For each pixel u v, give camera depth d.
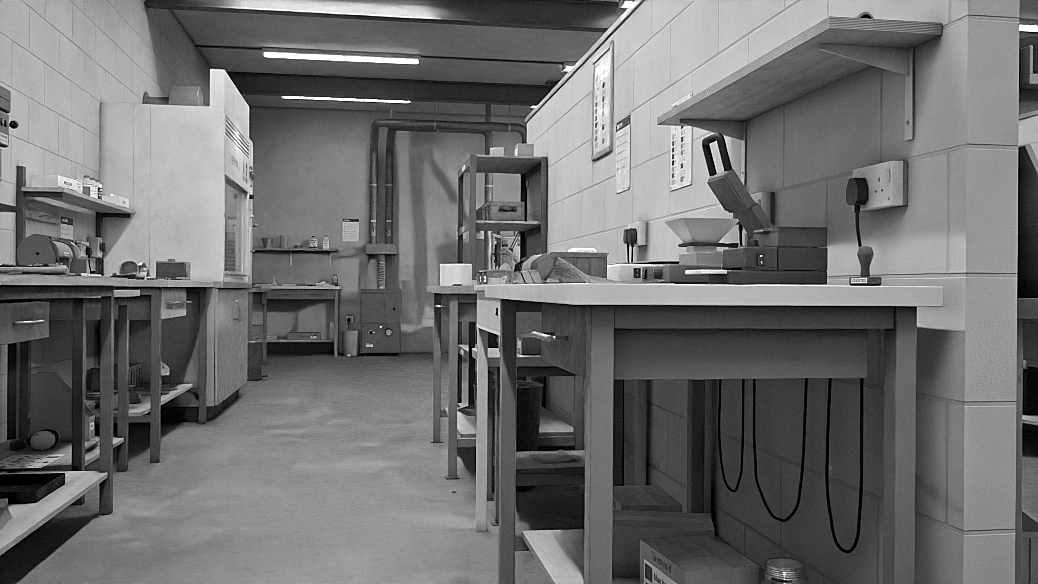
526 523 3.444
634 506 2.376
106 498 3.529
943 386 1.680
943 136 1.686
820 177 2.144
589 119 4.404
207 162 5.948
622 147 3.812
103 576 2.779
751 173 2.532
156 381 4.567
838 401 2.054
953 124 1.657
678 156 3.120
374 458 4.729
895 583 1.633
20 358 4.466
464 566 2.907
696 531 2.145
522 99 10.660
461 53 9.230
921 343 1.748
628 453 3.703
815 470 2.157
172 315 4.869
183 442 5.167
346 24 8.242
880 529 1.883
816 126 2.165
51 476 3.307
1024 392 5.089
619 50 3.883
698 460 2.662
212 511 3.590
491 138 10.803
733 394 2.645
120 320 4.340
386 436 5.429
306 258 12.123
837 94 2.069
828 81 2.073
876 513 1.898
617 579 2.154
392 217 12.202
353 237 12.218
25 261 3.898
